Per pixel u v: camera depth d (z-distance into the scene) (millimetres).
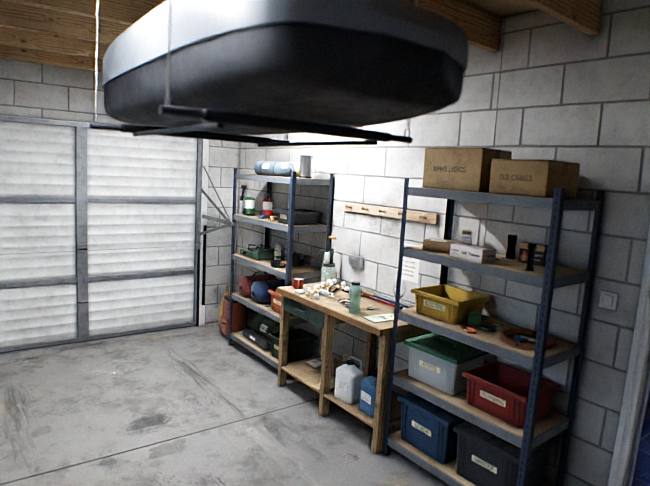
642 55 2307
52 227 4557
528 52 2786
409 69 1217
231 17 1168
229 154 5555
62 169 4539
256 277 4875
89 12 2635
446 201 3301
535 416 2359
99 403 3627
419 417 3001
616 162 2429
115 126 1984
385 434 3175
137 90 1694
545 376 2776
